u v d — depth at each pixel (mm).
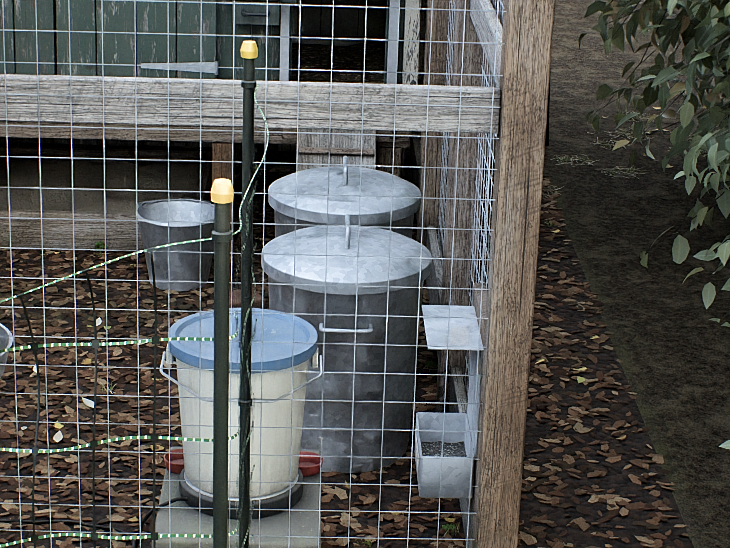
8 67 4795
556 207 5579
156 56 4795
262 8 4674
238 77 4839
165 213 4850
